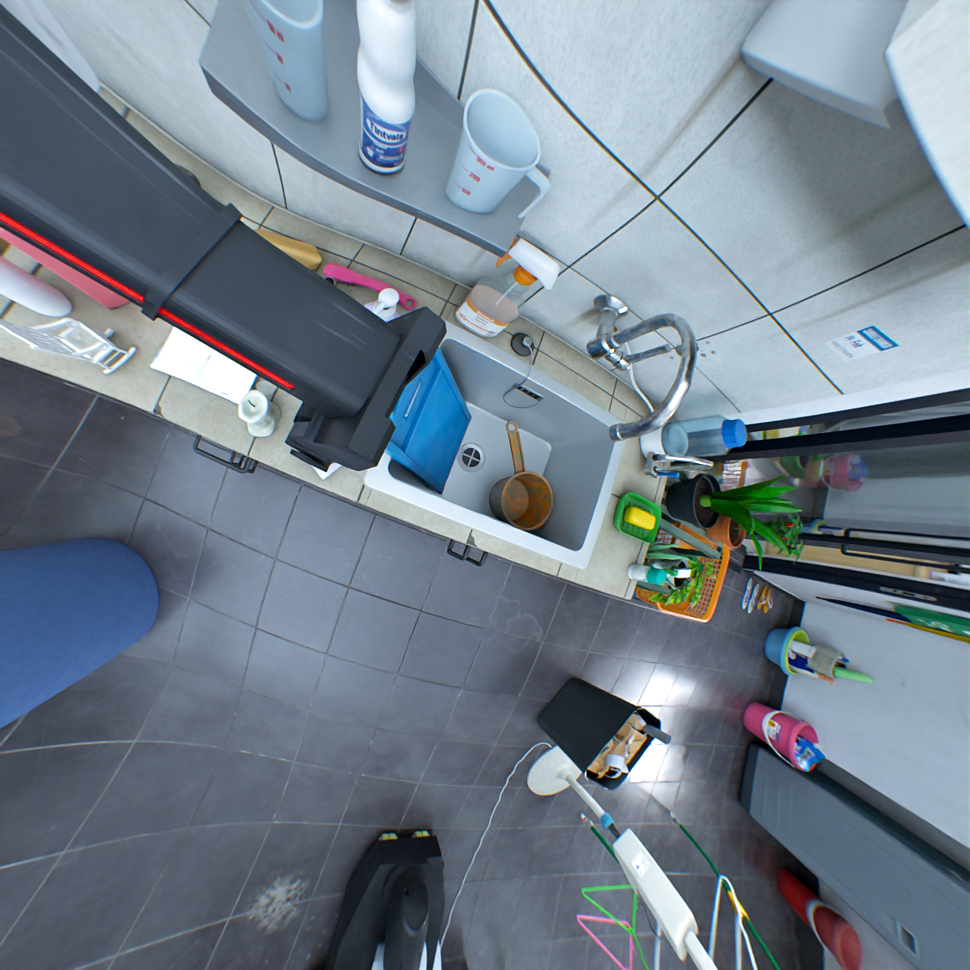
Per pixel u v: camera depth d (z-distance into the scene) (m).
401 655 1.506
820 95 0.177
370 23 0.227
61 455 1.065
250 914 1.270
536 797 1.746
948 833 1.933
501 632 1.656
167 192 0.115
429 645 1.546
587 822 1.812
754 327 0.467
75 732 1.085
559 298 0.636
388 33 0.228
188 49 0.401
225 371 0.539
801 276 0.374
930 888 1.858
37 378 1.050
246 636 1.290
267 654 1.317
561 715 1.607
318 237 0.596
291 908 1.318
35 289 0.430
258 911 1.278
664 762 2.115
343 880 1.386
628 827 2.008
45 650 0.734
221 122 0.455
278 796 1.296
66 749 1.081
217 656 1.241
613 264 0.492
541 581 1.721
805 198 0.315
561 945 1.807
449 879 1.566
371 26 0.228
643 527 0.803
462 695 1.594
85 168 0.106
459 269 0.649
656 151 0.315
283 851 1.302
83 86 0.106
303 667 1.366
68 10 0.434
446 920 1.560
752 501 0.787
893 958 2.320
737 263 0.387
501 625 1.656
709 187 0.326
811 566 1.862
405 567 1.517
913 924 1.875
